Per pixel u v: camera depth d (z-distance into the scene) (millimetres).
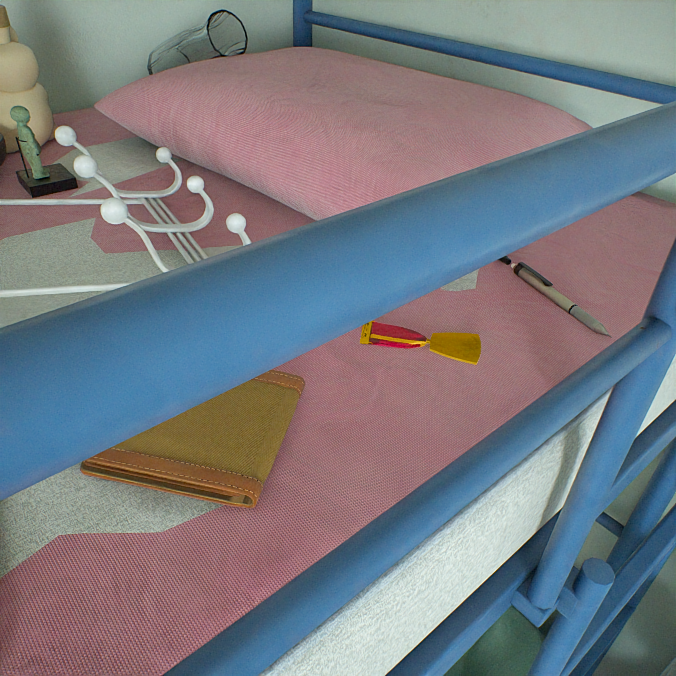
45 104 749
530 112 639
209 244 568
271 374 386
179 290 86
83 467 333
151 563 292
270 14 1115
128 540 302
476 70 914
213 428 344
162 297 84
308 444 360
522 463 366
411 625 342
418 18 960
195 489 323
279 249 96
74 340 77
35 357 74
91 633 263
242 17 1081
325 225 103
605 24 745
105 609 272
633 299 507
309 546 302
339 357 430
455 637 414
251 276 91
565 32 787
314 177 548
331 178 535
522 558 467
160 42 1007
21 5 852
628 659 1142
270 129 594
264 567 292
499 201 122
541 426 226
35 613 270
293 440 362
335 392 399
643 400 313
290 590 168
